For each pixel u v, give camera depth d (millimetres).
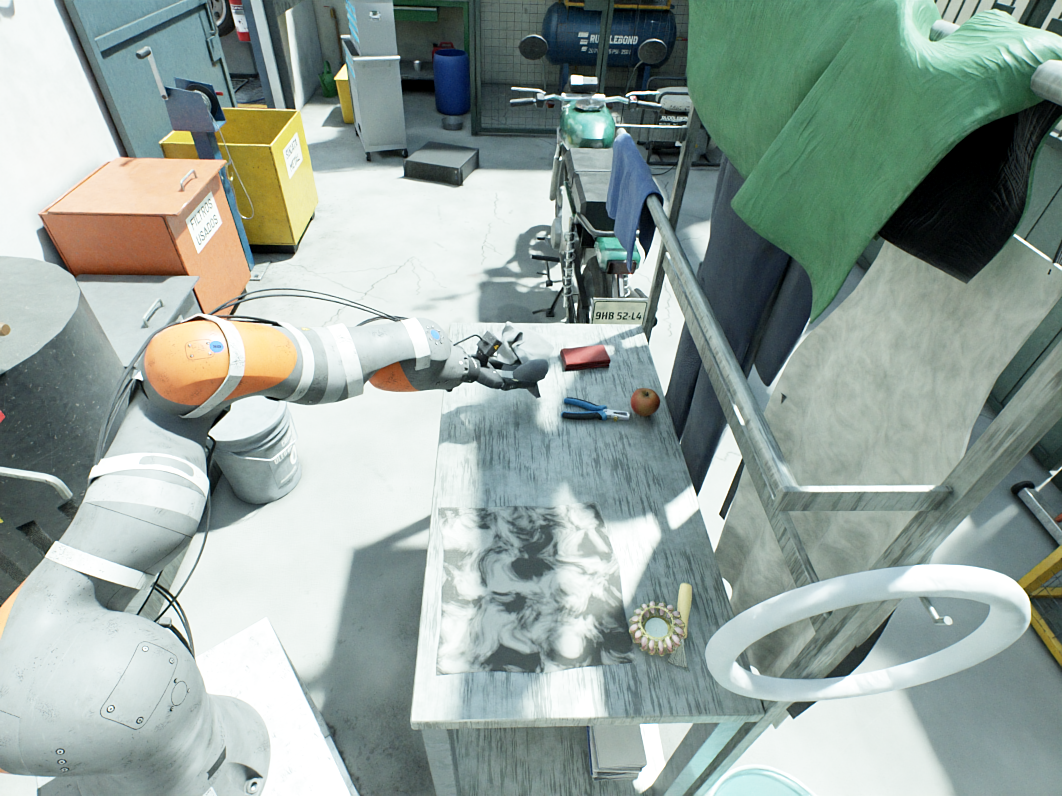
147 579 745
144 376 799
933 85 440
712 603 1046
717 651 689
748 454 1004
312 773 924
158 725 646
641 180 1075
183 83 2747
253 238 3390
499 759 1392
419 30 6053
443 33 6079
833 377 859
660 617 1005
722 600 1051
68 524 1586
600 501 1206
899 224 556
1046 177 2428
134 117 2902
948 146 432
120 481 716
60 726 590
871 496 545
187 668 694
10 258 1671
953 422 630
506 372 1502
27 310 1472
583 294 2489
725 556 1275
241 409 1990
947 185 523
